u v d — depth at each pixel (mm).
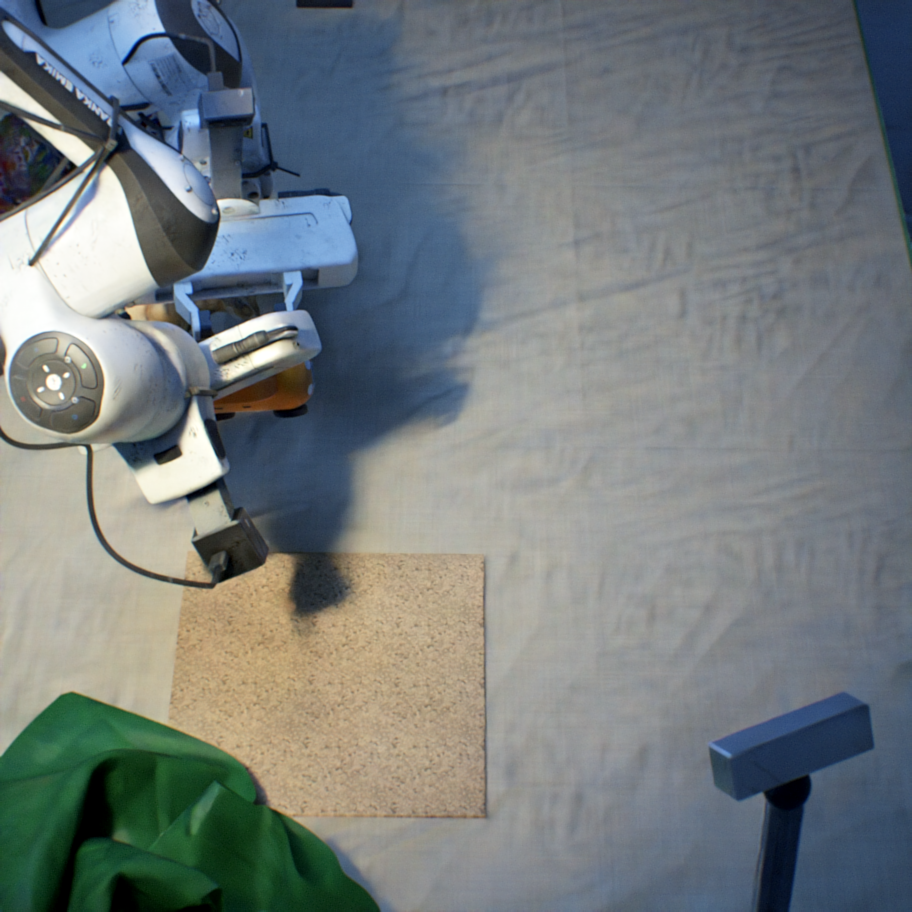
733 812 2012
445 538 2243
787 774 1474
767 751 1465
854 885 1958
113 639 2146
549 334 2457
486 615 2173
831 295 2508
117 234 1847
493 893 1949
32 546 2229
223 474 1969
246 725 2071
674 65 2814
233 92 2125
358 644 2141
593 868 1969
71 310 1873
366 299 2495
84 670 2119
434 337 2452
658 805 2017
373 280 2518
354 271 2229
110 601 2180
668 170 2663
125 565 1945
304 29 2860
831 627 2166
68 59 2223
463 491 2289
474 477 2303
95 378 1823
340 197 2266
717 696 2106
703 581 2207
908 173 3696
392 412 2369
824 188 2643
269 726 2071
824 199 2629
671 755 2057
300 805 2009
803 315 2484
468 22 2875
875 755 2059
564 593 2194
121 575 2204
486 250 2556
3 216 1814
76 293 1868
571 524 2258
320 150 2683
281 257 2208
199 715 2079
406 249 2556
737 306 2493
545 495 2286
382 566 2212
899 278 2530
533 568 2216
